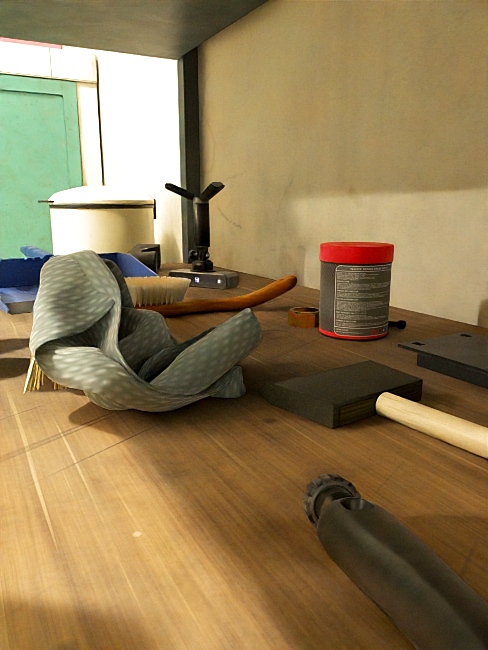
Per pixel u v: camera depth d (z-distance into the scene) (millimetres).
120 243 1289
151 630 175
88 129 1968
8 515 240
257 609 184
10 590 193
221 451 302
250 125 1038
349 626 176
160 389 331
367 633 174
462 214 631
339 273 535
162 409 348
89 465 286
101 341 373
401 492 259
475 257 621
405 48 679
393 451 302
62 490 261
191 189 1240
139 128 1616
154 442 314
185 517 238
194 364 356
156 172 1528
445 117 637
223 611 183
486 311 616
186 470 280
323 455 297
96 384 318
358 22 748
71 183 1960
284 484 266
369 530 154
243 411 361
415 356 491
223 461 290
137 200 1298
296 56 883
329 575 201
